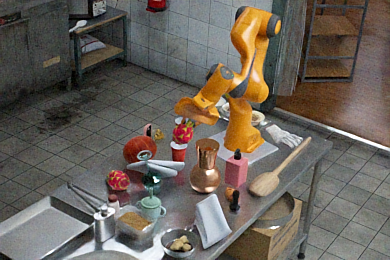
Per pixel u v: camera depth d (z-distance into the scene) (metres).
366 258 4.112
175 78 5.825
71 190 2.939
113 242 2.687
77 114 5.114
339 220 4.405
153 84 5.693
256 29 2.949
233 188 3.111
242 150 3.357
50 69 5.101
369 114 5.743
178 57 5.701
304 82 6.112
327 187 4.714
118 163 3.161
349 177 4.861
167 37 5.658
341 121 5.570
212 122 2.940
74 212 2.776
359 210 4.530
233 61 5.447
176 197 2.995
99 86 5.538
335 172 4.893
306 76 6.109
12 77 4.791
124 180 2.927
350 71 6.453
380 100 6.001
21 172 4.398
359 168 4.983
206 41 5.484
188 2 5.390
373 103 5.932
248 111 3.266
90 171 3.078
